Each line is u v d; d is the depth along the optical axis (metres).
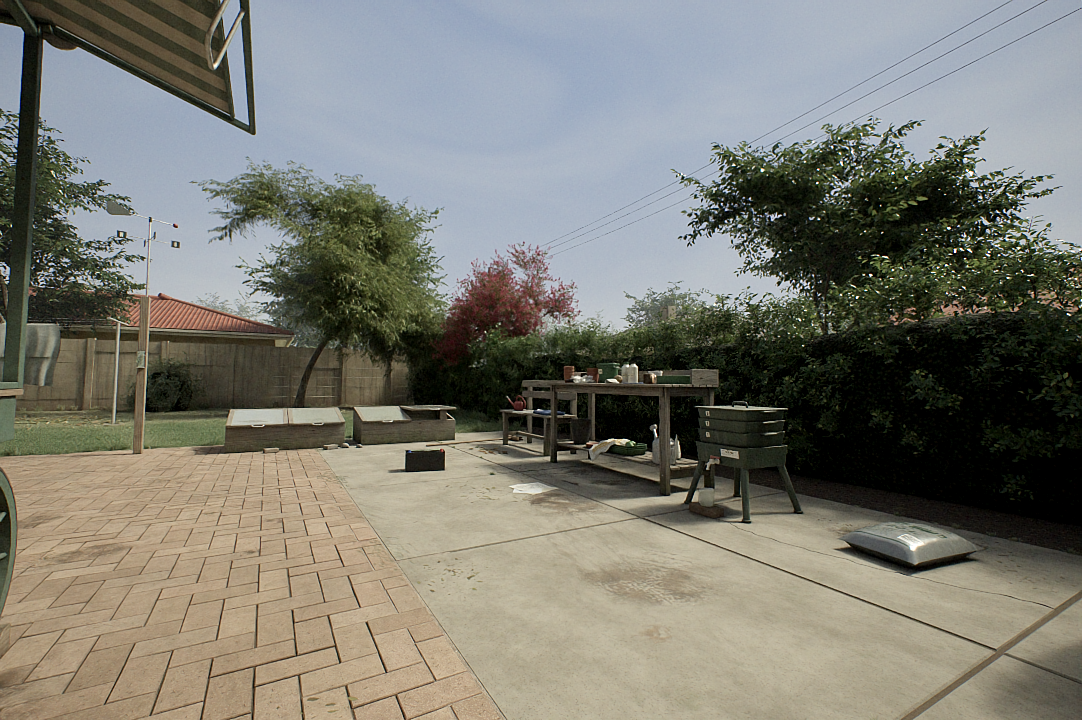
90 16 1.570
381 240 13.342
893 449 3.646
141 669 1.373
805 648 1.504
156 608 1.738
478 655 1.451
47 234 14.727
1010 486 3.021
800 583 1.989
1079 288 2.959
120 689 1.285
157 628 1.598
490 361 10.133
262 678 1.331
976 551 2.395
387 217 13.427
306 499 3.313
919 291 3.535
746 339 4.845
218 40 1.504
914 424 3.504
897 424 3.599
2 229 13.959
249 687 1.295
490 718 1.181
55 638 1.536
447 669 1.378
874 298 4.103
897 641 1.551
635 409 6.174
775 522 2.852
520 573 2.068
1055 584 2.011
